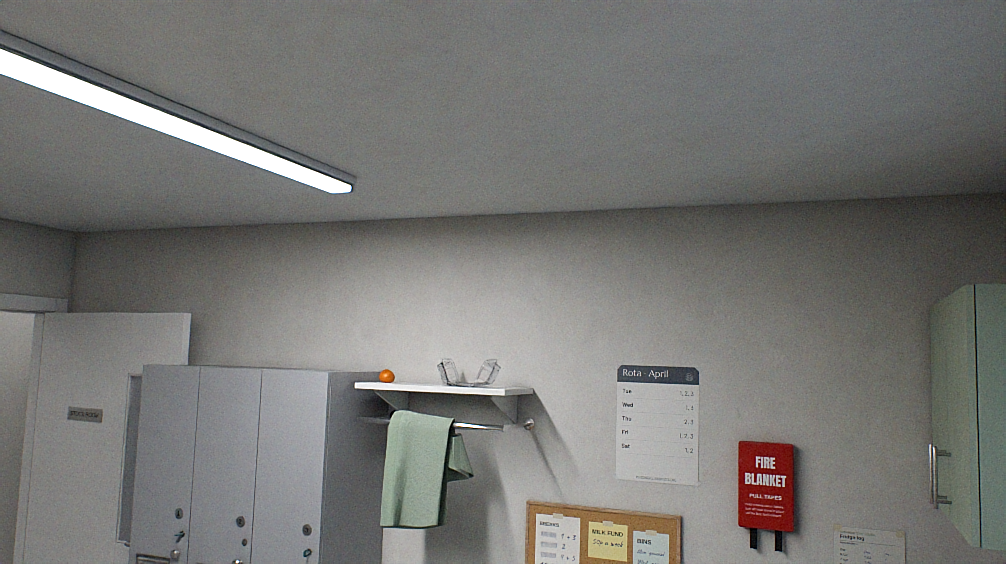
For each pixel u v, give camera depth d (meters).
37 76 1.597
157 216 3.561
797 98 1.751
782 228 2.830
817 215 2.791
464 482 3.187
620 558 2.914
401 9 1.368
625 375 2.985
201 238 3.819
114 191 3.027
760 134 2.027
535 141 2.158
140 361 3.627
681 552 2.848
